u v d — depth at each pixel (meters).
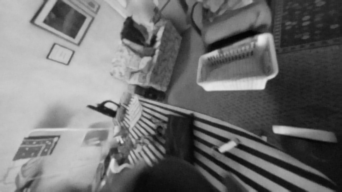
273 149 0.152
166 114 0.367
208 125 0.236
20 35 1.024
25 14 1.035
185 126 0.251
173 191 0.053
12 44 0.995
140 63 1.459
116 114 0.813
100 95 1.615
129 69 1.543
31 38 1.075
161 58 1.423
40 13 1.098
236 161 0.177
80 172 1.509
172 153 0.252
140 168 0.069
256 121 0.681
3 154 1.013
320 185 0.115
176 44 1.679
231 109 0.822
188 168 0.060
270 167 0.146
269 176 0.145
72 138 1.404
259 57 0.783
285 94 0.622
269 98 0.671
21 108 1.068
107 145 1.768
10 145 1.039
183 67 1.500
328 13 0.598
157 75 1.419
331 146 0.370
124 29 1.513
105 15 1.565
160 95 1.724
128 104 0.729
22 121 1.081
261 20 0.675
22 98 1.067
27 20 1.047
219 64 1.026
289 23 0.721
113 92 1.762
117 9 1.636
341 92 0.485
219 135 0.211
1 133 0.995
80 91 1.422
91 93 1.522
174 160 0.066
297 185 0.126
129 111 0.644
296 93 0.590
